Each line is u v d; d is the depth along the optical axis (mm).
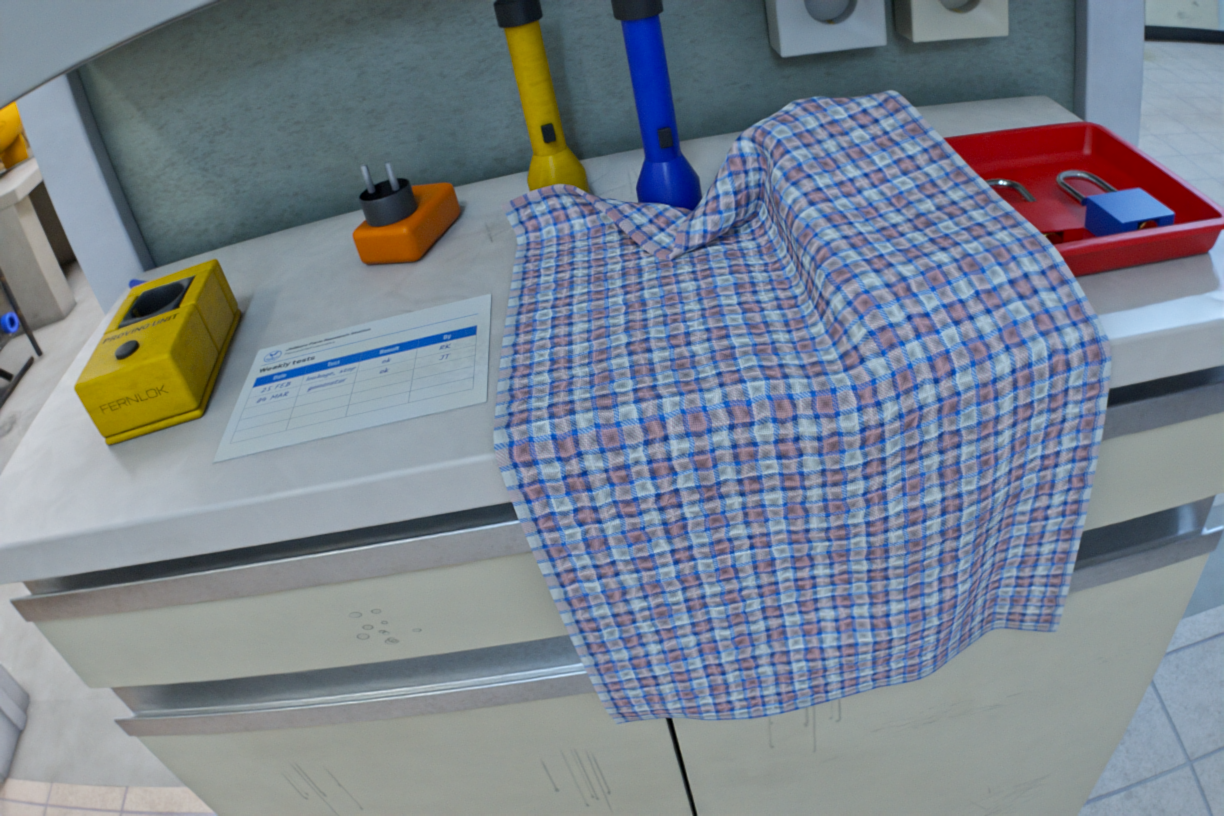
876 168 426
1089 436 386
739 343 393
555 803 601
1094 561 500
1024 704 579
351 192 646
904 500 394
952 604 444
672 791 602
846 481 382
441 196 553
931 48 606
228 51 559
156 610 439
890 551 413
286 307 523
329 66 580
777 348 387
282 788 571
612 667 464
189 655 466
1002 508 412
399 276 524
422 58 585
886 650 463
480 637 469
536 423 371
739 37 595
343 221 621
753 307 418
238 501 375
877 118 438
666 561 415
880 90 627
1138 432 415
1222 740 959
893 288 371
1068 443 389
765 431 366
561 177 536
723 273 446
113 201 599
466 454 372
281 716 503
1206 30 3396
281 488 376
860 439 367
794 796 627
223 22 544
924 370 359
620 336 415
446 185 562
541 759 558
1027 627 491
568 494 381
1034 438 384
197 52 555
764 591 437
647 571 418
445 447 378
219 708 525
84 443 444
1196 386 418
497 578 439
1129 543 498
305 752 539
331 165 629
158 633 452
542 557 405
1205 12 3241
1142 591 508
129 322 455
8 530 391
